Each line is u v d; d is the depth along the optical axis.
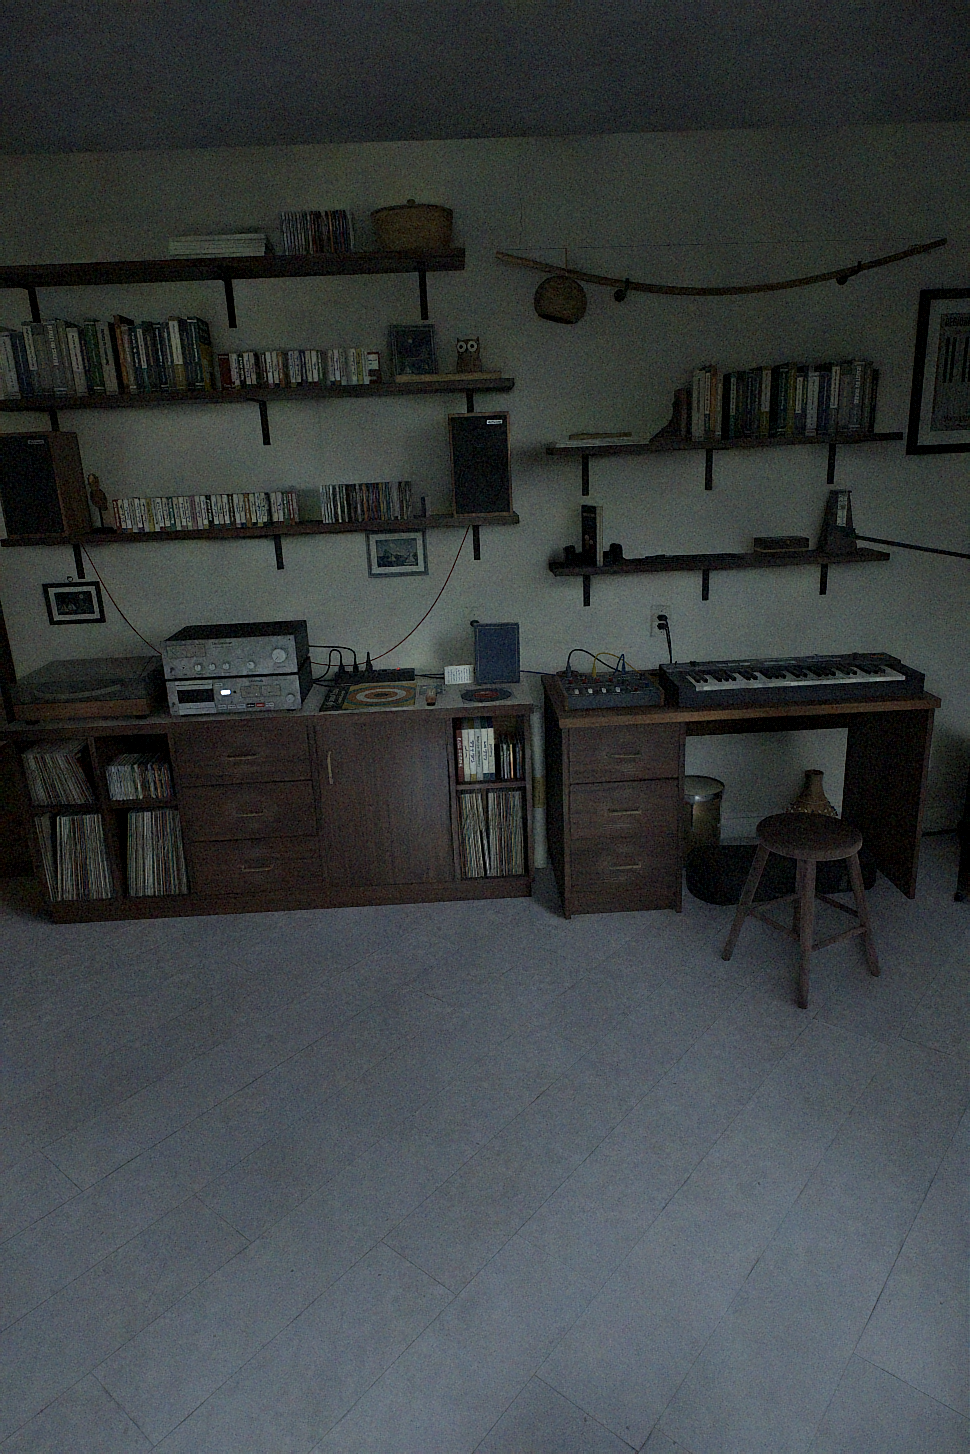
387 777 3.086
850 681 2.943
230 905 3.246
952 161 3.016
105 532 3.091
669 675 3.063
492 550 3.330
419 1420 1.526
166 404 3.088
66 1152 2.159
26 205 2.943
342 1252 1.854
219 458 3.196
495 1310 1.715
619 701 2.962
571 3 2.070
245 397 2.919
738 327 3.140
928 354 3.181
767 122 2.911
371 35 2.184
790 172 3.006
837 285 3.113
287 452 3.200
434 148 2.943
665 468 3.269
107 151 2.906
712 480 3.288
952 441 3.273
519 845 3.210
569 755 2.941
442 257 2.822
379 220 2.830
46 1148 2.174
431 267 2.965
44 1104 2.325
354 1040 2.525
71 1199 2.019
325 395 2.994
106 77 2.353
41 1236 1.925
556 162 2.969
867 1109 2.181
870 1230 1.850
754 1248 1.821
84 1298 1.777
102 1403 1.577
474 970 2.838
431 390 2.981
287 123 2.733
